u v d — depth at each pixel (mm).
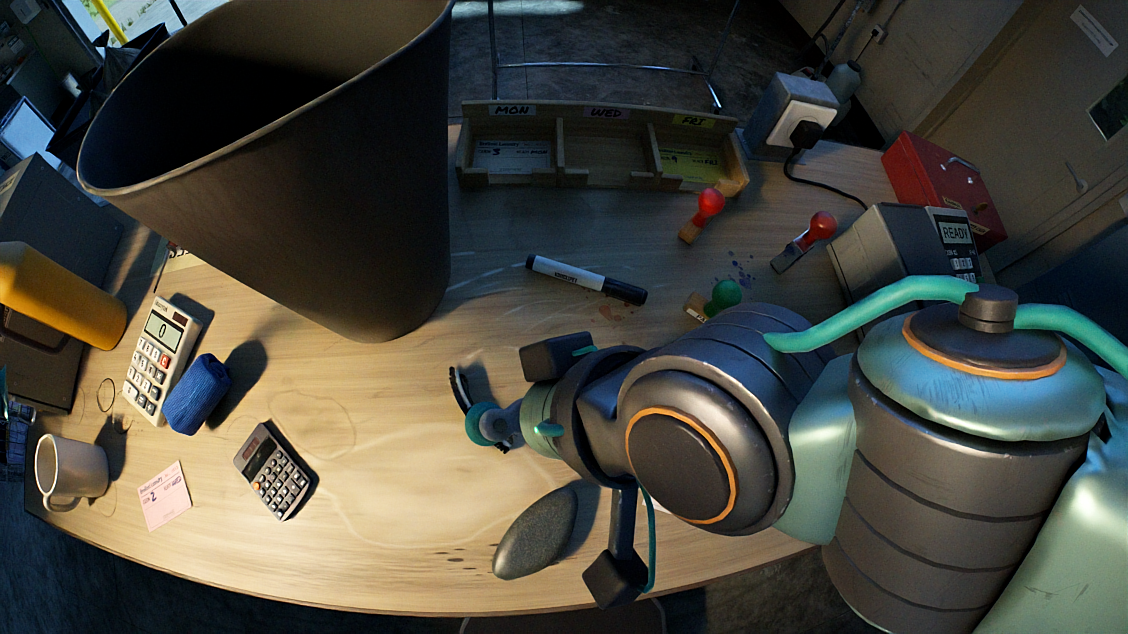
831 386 96
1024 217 1042
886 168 557
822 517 87
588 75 1909
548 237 451
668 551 337
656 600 862
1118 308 434
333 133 144
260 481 318
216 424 342
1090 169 636
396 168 196
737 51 2170
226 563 288
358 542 319
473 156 482
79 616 661
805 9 2091
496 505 345
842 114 1732
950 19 1049
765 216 488
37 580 629
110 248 394
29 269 195
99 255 370
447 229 339
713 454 98
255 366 371
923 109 1419
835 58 1977
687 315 427
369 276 262
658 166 451
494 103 446
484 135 496
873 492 69
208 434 337
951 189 458
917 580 56
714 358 105
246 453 329
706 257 456
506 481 354
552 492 337
